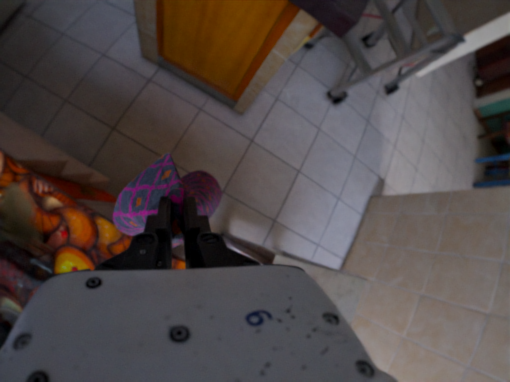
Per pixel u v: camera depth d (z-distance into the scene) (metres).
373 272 1.156
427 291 0.828
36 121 0.878
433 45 0.849
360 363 0.050
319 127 1.387
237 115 1.221
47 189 0.249
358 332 1.019
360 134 1.496
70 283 0.058
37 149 0.366
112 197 0.740
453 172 1.921
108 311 0.052
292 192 1.304
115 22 1.010
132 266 0.082
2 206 0.224
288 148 1.309
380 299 1.023
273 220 1.261
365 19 1.637
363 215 1.466
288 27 0.588
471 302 0.637
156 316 0.053
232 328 0.054
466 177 2.028
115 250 0.277
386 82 1.639
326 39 1.461
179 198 0.139
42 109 0.888
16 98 0.834
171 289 0.065
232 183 1.197
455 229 0.846
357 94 1.514
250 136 1.239
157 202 0.164
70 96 0.939
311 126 1.367
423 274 0.889
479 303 0.608
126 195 0.193
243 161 1.220
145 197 0.177
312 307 0.066
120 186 1.019
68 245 0.256
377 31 1.371
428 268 0.881
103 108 0.997
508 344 0.450
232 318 0.057
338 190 1.408
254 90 0.967
